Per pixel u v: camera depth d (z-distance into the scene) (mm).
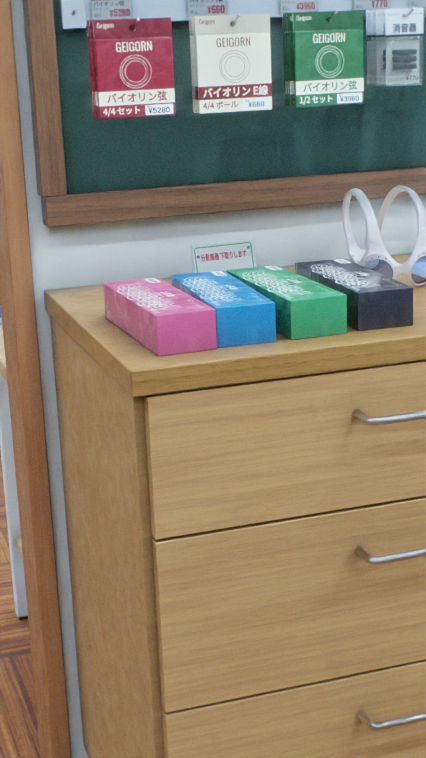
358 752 1545
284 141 1798
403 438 1458
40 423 1795
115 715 1674
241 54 1627
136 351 1407
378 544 1482
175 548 1399
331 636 1492
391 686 1537
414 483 1477
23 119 1697
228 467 1396
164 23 1586
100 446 1552
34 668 1996
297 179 1805
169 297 1460
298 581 1459
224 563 1423
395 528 1484
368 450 1447
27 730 2169
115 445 1471
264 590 1448
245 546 1426
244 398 1382
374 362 1419
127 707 1592
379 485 1463
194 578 1416
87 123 1703
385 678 1531
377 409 1438
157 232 1794
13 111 1678
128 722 1598
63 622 1894
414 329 1457
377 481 1461
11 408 1883
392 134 1848
